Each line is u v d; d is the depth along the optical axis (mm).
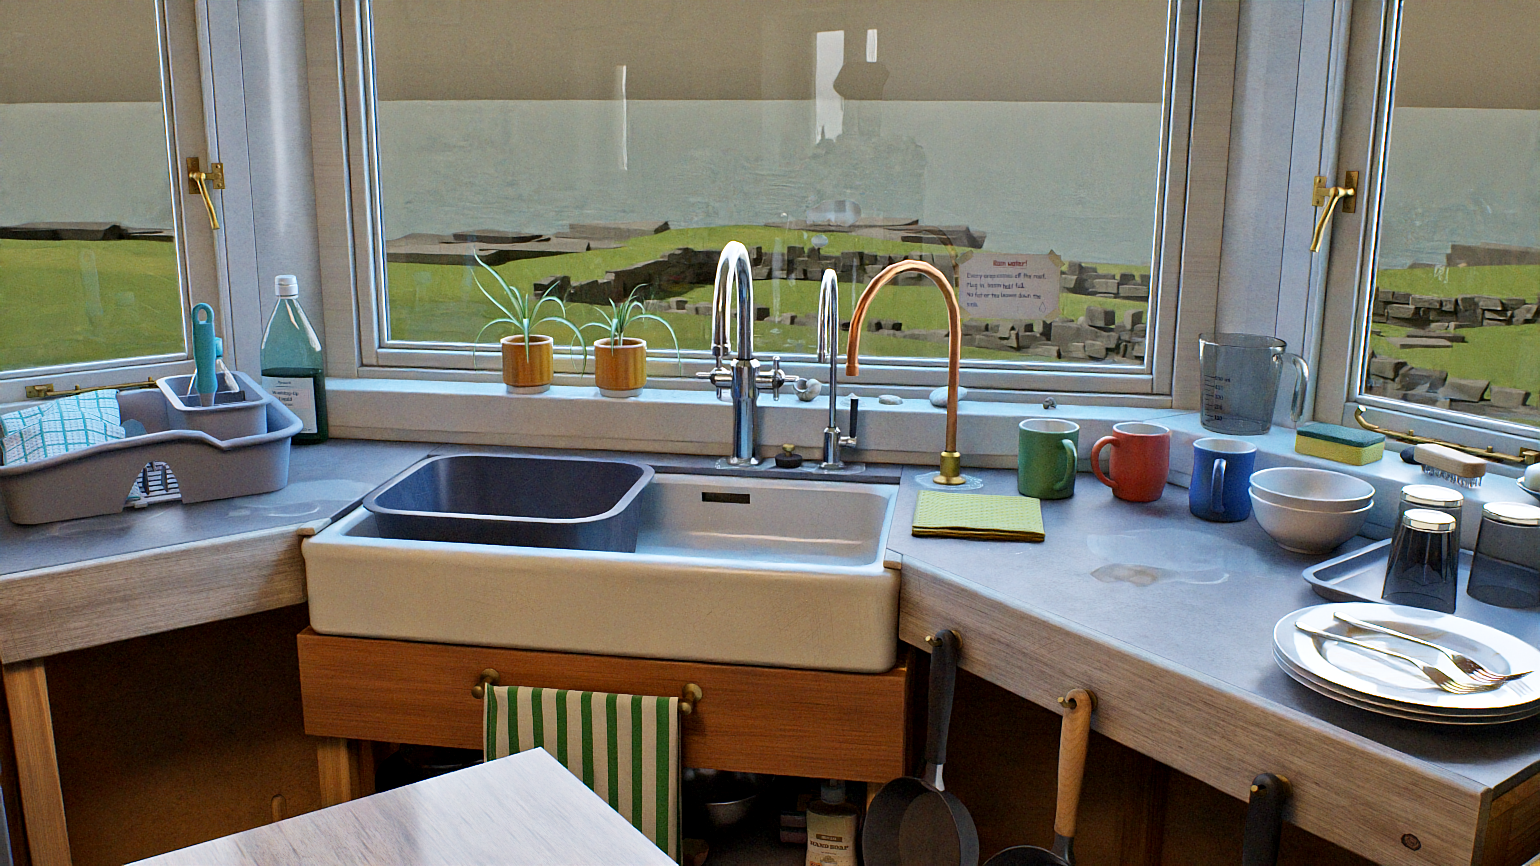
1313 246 1804
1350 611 1347
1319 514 1575
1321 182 1812
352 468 1984
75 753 1989
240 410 1815
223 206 2081
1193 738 1281
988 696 2100
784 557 1953
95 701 1992
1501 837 1099
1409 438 1767
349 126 2139
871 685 1630
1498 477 1656
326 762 1811
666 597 1642
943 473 1919
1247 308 1936
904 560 1597
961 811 1542
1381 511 1665
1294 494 1703
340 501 1822
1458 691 1195
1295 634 1290
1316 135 1812
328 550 1698
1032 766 2115
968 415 1988
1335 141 1804
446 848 1229
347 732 1763
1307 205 1837
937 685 1525
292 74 2103
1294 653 1244
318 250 2181
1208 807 1962
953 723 2120
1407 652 1281
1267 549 1642
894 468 1997
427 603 1696
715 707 1670
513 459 2002
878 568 1612
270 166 2110
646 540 2010
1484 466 1597
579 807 1302
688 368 2142
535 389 2102
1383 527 1667
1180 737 1294
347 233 2166
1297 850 1846
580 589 1658
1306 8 1798
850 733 1649
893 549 1640
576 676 1690
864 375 2100
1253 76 1877
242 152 2081
